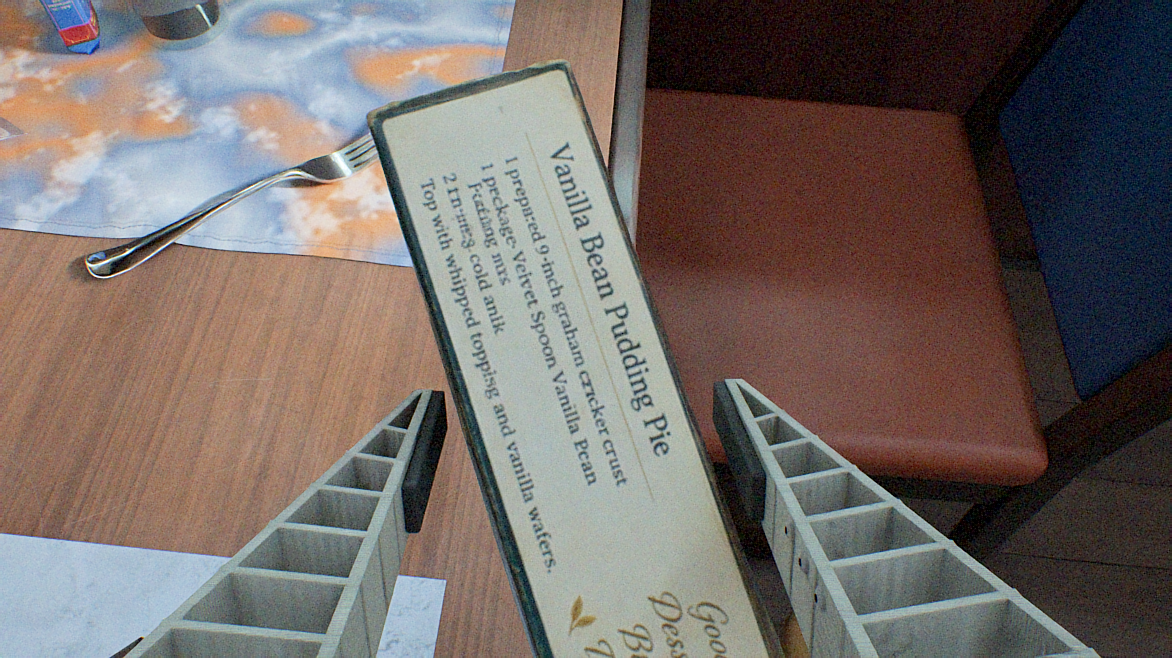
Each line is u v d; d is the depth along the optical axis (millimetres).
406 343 442
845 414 740
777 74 1182
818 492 114
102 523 383
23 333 436
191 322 443
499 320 126
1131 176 692
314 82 545
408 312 452
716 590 124
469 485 400
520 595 121
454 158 130
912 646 87
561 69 134
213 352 434
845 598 88
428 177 129
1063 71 801
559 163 131
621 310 128
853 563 94
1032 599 1134
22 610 360
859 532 106
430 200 128
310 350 437
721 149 911
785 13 1100
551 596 121
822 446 122
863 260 835
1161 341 639
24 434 405
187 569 373
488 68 559
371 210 489
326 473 118
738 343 776
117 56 552
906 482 796
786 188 884
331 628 86
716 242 840
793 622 652
